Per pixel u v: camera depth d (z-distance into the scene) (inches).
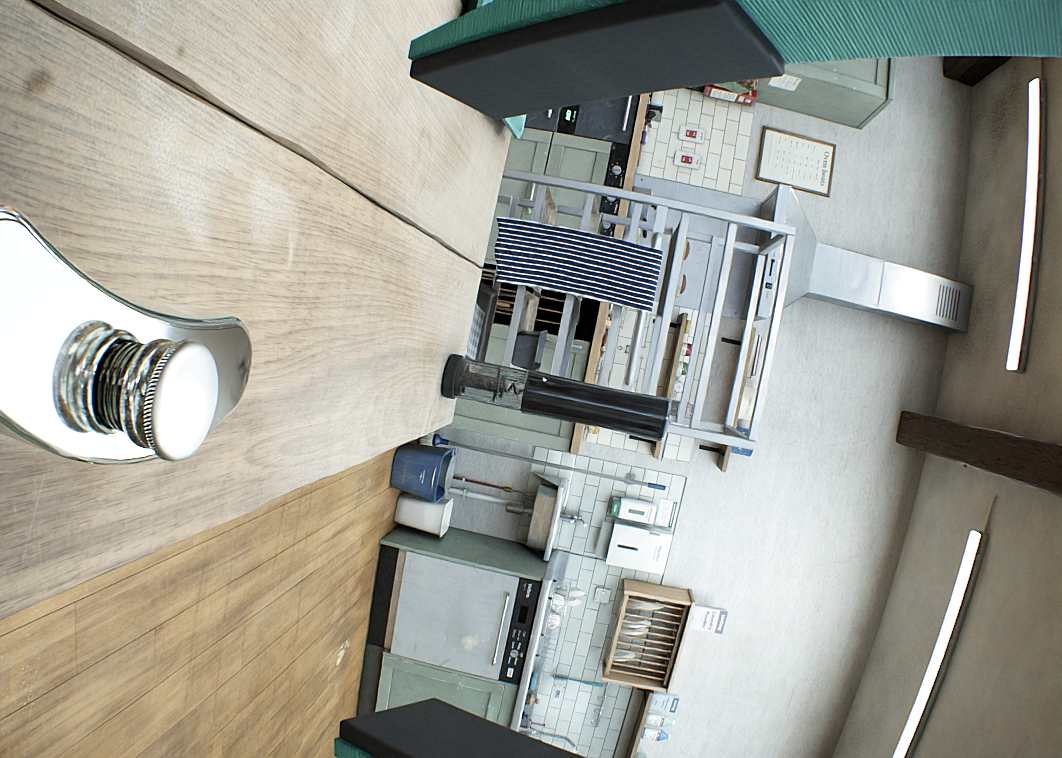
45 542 8.02
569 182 82.25
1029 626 102.15
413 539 159.19
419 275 24.04
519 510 168.06
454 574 152.47
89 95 7.19
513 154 147.82
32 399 3.53
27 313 3.36
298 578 108.51
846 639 168.84
